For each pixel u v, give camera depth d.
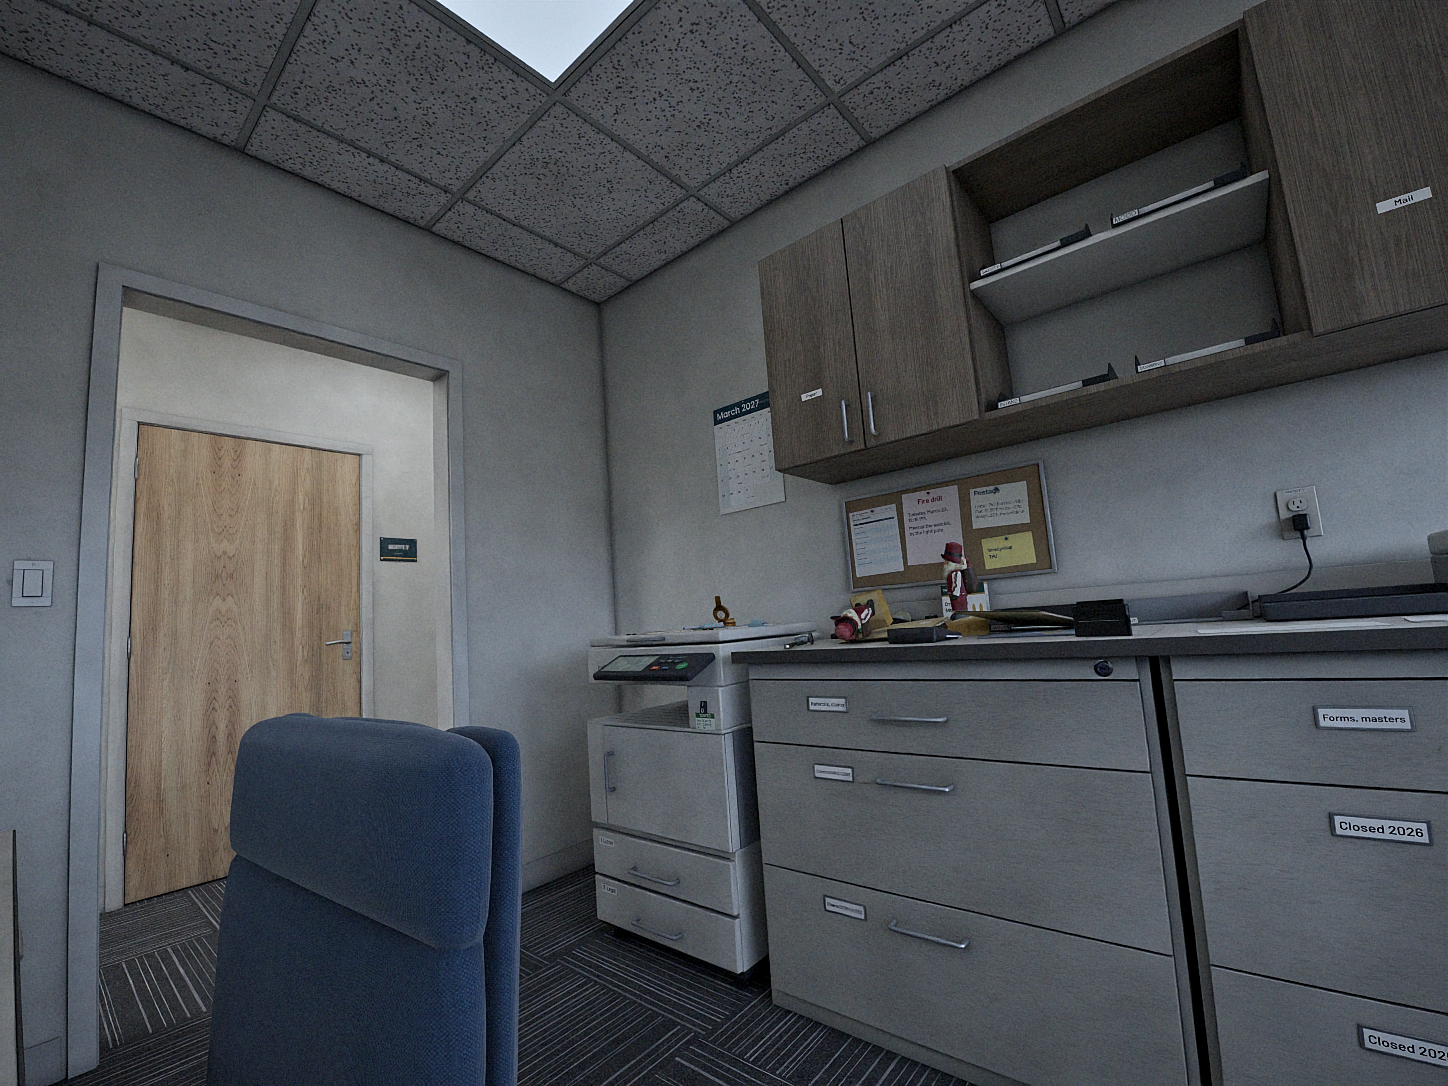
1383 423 1.291
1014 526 1.764
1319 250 1.115
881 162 2.098
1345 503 1.326
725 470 2.487
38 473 1.513
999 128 1.845
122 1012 1.674
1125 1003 1.067
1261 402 1.427
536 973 1.785
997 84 1.853
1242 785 0.981
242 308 1.892
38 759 1.450
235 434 2.917
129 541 2.575
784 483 2.304
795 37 1.699
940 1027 1.274
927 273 1.612
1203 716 1.019
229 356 2.944
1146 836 1.062
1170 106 1.418
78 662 1.519
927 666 1.330
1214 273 1.483
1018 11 1.656
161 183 1.776
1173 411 1.539
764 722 1.601
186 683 2.671
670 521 2.683
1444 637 0.818
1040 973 1.158
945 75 1.854
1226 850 0.990
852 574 2.093
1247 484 1.439
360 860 0.399
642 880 1.825
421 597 3.514
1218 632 1.015
